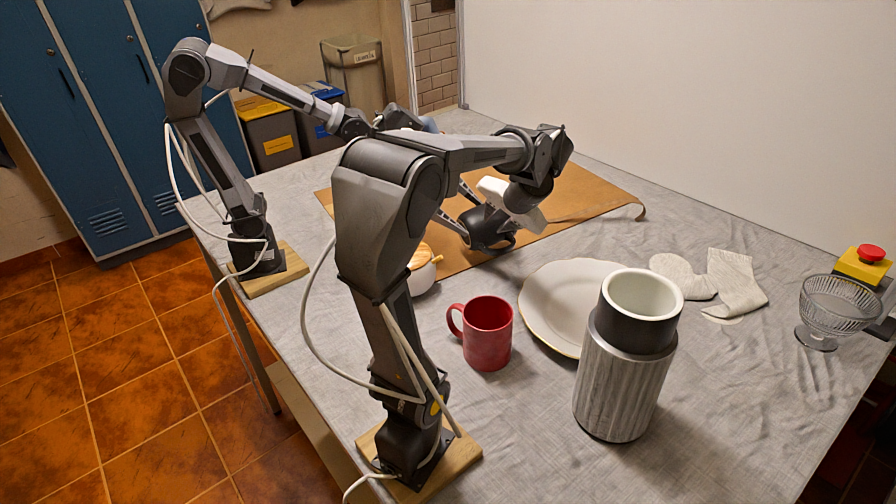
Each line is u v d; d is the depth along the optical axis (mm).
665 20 1054
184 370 1973
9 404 1868
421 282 879
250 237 904
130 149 2325
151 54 2388
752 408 708
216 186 849
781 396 723
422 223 412
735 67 985
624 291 617
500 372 777
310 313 902
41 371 1994
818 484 1516
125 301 2326
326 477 1590
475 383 761
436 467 634
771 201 1037
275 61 2909
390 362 510
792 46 895
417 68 3577
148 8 2125
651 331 540
